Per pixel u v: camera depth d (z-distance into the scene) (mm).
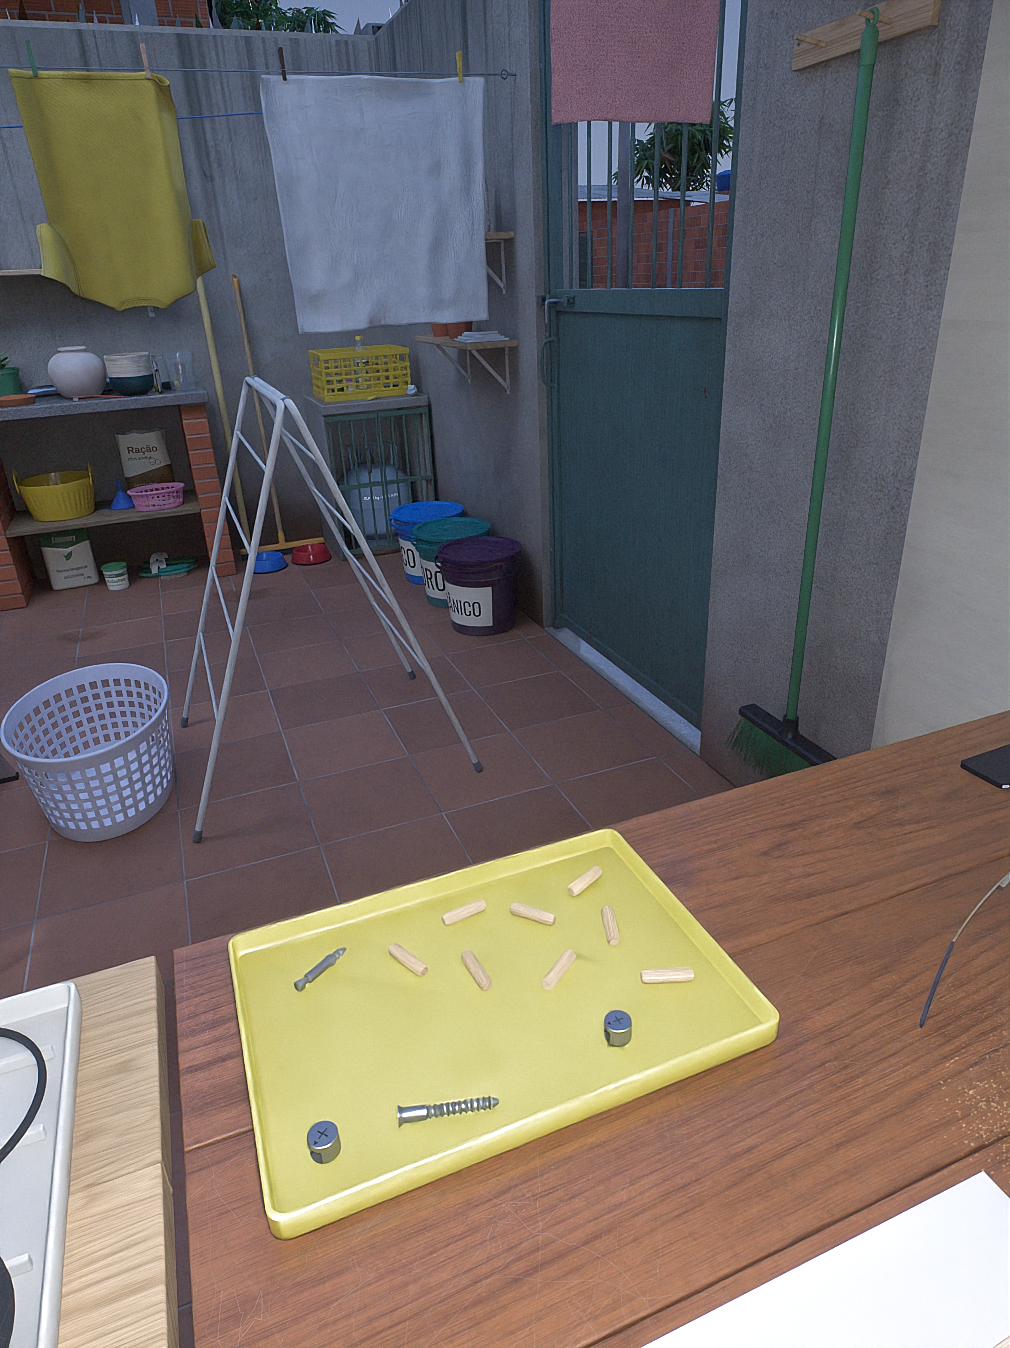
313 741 2395
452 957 516
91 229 2208
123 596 3614
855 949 511
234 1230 376
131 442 3702
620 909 548
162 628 3250
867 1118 410
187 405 3473
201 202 3573
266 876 1858
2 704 2706
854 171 1326
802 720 1801
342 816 2053
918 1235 358
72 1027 460
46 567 3692
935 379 1329
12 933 1729
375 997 490
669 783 2118
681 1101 423
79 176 2151
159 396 3393
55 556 3656
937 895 550
